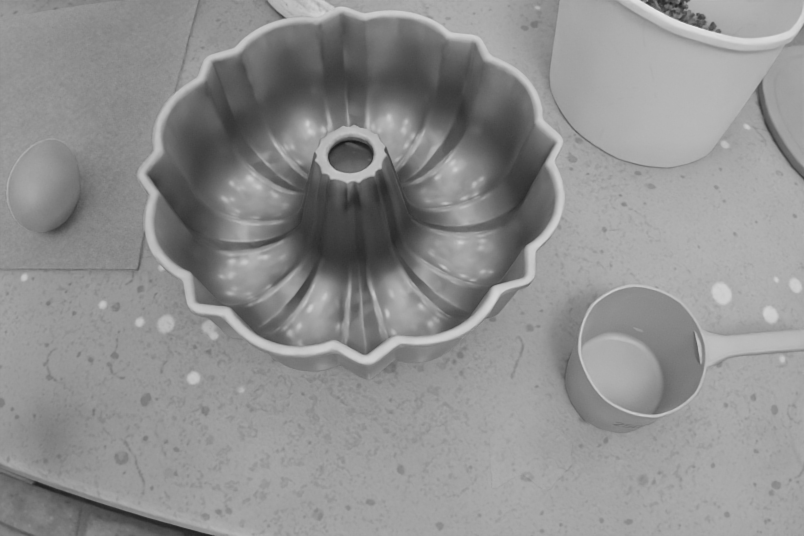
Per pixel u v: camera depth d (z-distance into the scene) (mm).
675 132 496
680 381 433
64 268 497
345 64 526
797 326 484
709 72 428
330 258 473
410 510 428
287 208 511
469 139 523
